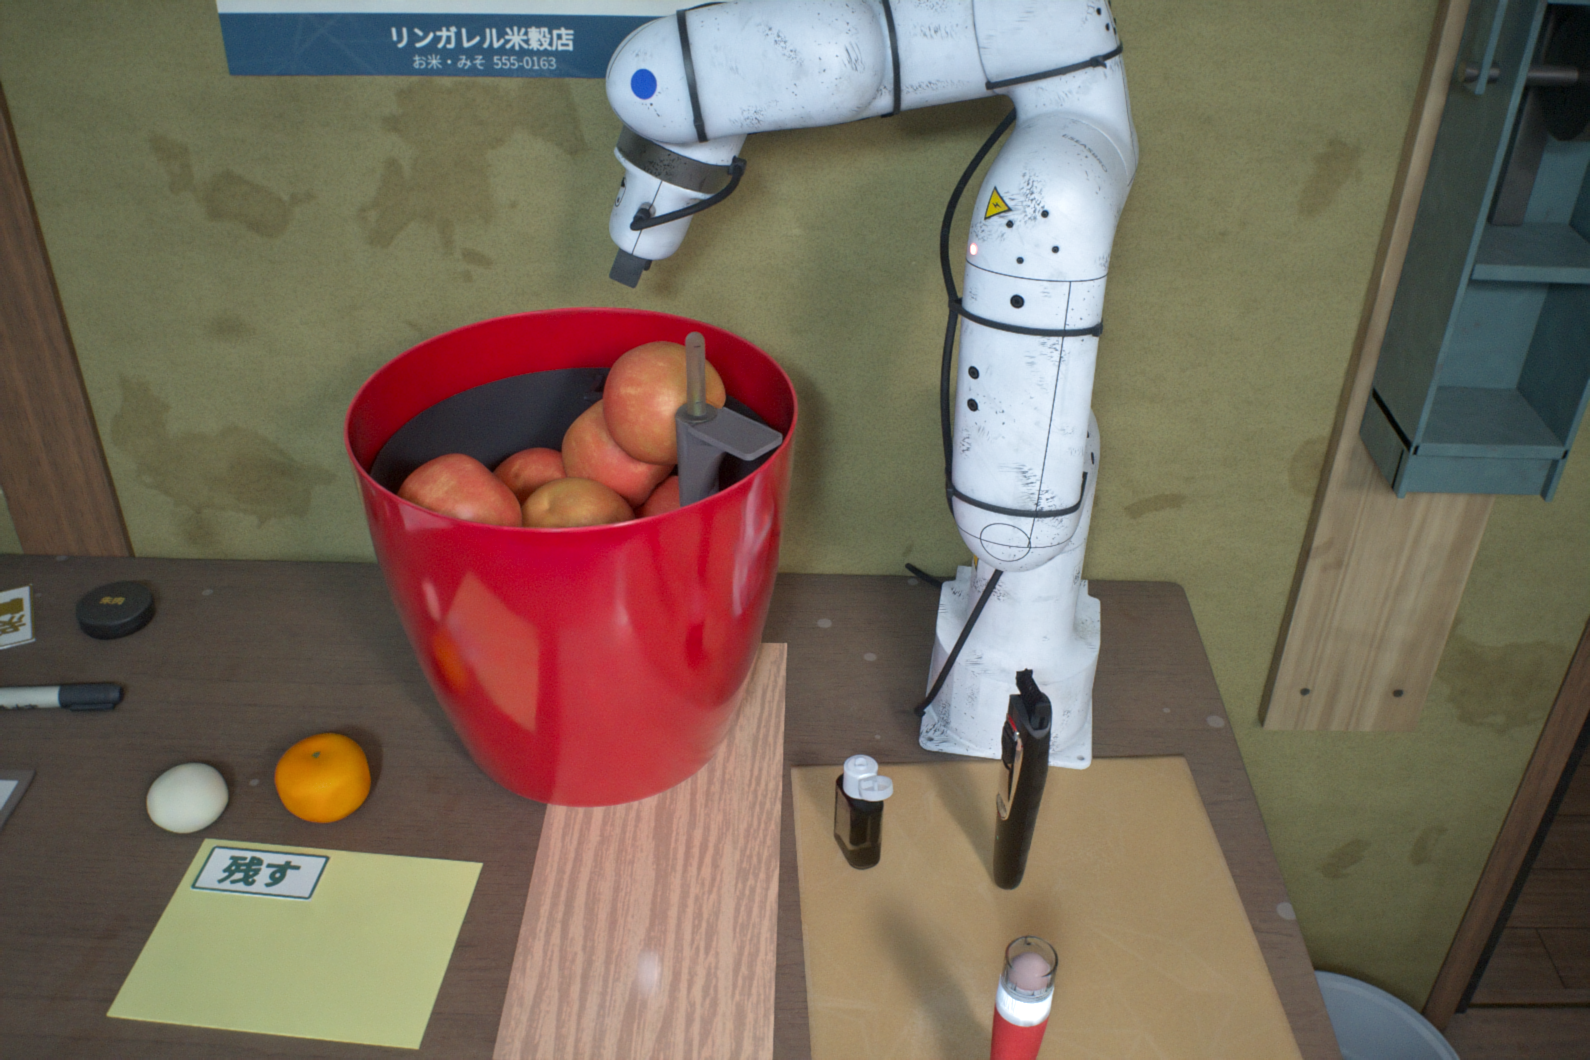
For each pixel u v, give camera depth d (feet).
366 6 3.300
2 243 3.615
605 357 3.585
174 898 3.089
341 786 3.227
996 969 2.985
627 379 3.073
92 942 2.988
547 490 3.157
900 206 3.574
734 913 3.096
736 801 3.378
